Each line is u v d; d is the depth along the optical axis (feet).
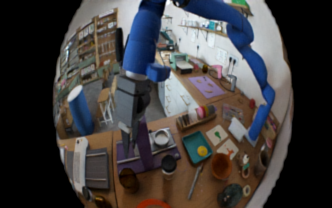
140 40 0.571
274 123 1.833
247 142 1.778
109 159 1.480
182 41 7.459
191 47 6.485
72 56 7.237
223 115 2.418
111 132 1.924
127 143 0.796
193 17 5.513
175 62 4.218
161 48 7.942
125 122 0.705
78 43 6.808
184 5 0.595
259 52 2.304
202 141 1.856
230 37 0.957
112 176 1.271
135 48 0.579
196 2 0.584
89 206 0.579
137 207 0.956
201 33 5.220
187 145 1.791
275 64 1.680
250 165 1.369
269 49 1.798
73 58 7.000
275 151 1.154
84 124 4.233
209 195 1.145
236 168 1.401
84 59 8.180
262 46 2.089
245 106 2.747
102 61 10.589
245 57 1.057
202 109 2.256
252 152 1.570
